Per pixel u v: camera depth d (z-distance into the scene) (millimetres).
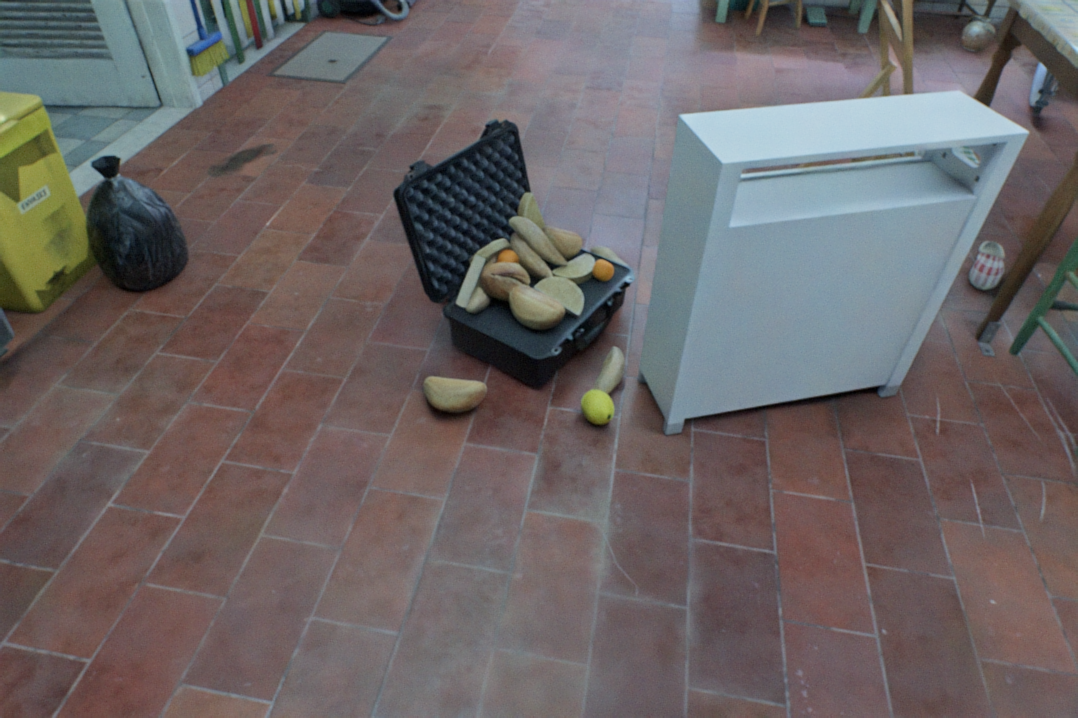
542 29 3828
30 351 1858
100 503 1509
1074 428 1722
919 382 1832
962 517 1522
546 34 3770
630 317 2009
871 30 3915
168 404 1726
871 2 3775
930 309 1598
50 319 1956
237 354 1864
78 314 1974
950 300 2095
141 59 2850
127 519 1480
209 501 1518
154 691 1223
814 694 1240
